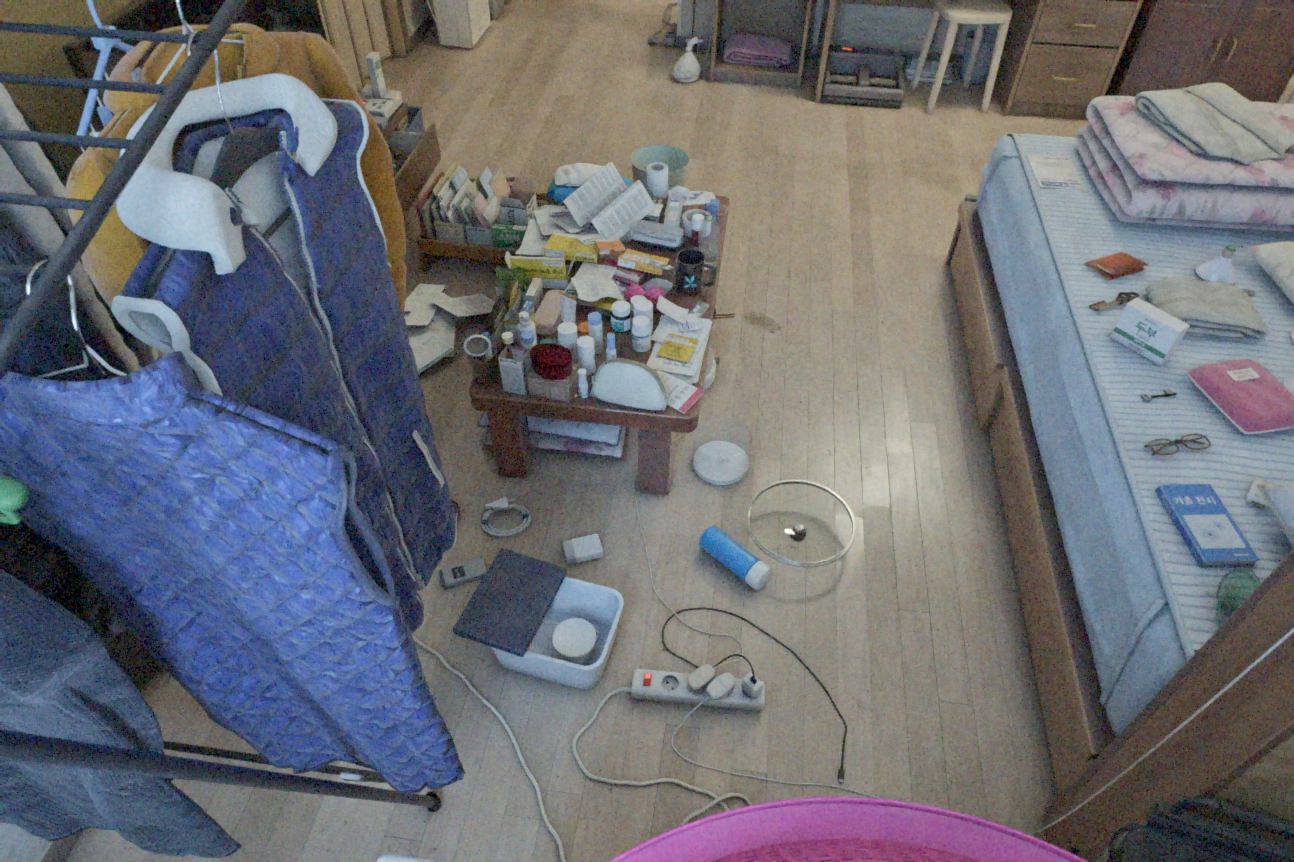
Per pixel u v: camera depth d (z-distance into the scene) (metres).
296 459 0.774
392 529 1.348
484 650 1.969
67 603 1.623
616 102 3.953
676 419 2.054
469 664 1.944
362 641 0.980
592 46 4.401
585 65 4.236
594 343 2.181
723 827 0.686
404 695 1.075
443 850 1.665
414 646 1.053
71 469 0.844
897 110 3.926
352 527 0.889
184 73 0.808
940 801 1.741
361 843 1.672
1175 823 1.184
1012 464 2.221
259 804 1.722
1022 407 2.164
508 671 1.933
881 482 2.341
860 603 2.069
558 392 2.061
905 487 2.329
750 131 3.767
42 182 1.182
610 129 3.766
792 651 1.971
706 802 1.734
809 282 2.985
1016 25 3.841
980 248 2.663
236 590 0.931
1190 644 1.384
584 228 2.585
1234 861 1.144
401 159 2.918
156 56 1.014
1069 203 2.333
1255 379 1.771
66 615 0.862
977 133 3.776
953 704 1.889
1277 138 2.199
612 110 3.895
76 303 1.026
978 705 1.888
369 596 0.916
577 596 1.973
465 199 2.906
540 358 2.023
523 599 1.883
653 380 2.001
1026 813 1.726
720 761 1.794
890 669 1.947
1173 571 1.486
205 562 0.908
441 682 1.912
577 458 2.391
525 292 2.291
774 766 1.787
